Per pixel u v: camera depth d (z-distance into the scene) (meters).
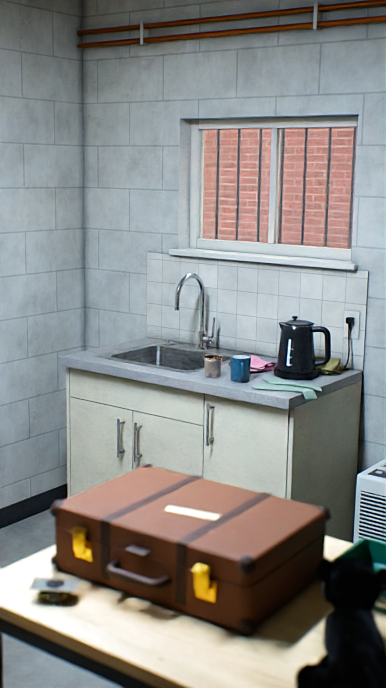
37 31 4.150
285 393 3.346
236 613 1.702
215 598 1.725
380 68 3.515
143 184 4.296
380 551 2.005
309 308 3.850
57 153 4.348
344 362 3.788
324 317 3.813
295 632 1.718
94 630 1.713
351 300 3.726
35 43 4.149
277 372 3.601
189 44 4.024
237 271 4.041
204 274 4.151
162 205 4.247
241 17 3.803
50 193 4.344
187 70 4.051
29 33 4.112
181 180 4.185
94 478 3.973
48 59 4.226
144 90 4.210
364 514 3.471
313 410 3.431
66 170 4.412
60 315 4.506
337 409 3.597
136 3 4.164
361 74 3.565
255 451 3.436
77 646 1.685
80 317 4.625
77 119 4.428
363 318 3.706
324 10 3.582
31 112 4.182
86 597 1.843
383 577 1.640
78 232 4.534
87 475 3.996
